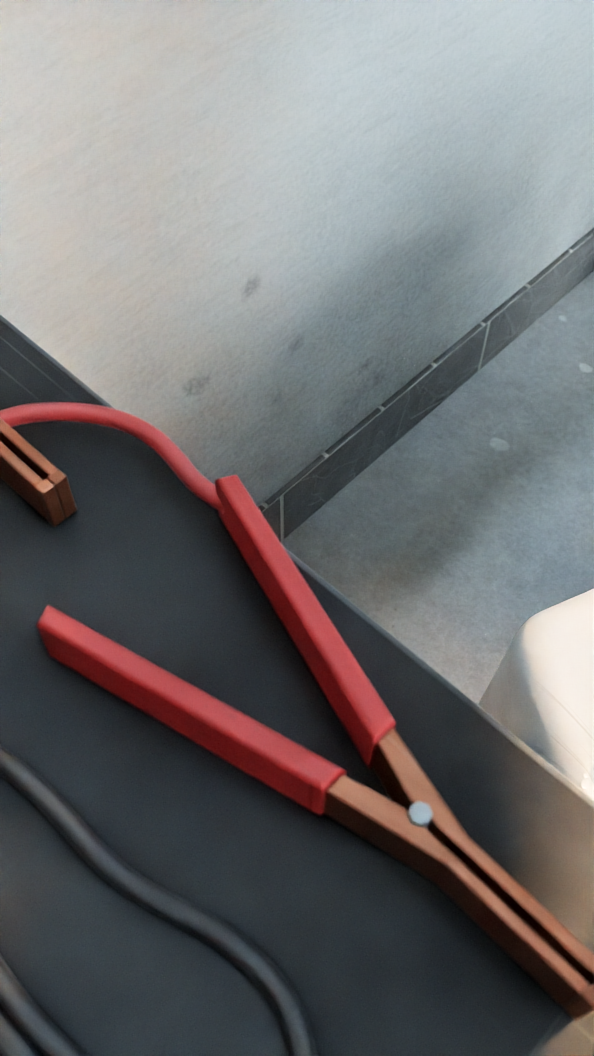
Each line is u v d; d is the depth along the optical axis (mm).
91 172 553
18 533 306
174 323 693
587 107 985
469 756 267
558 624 562
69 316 609
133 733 270
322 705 275
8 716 273
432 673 284
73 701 275
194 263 670
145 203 600
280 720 272
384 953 239
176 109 572
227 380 789
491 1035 228
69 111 516
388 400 1040
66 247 573
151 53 533
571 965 225
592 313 1234
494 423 1134
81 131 530
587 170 1081
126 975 235
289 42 609
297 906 245
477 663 965
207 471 851
